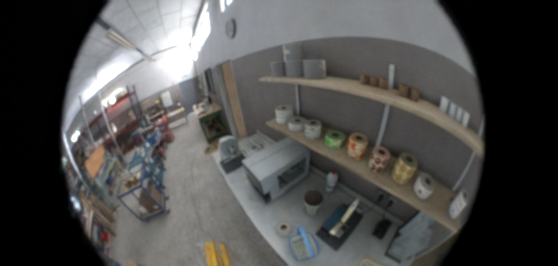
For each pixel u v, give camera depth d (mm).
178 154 3396
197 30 3331
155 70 4604
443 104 184
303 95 1000
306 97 983
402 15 196
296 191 1078
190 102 6724
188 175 2603
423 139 366
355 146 562
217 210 1847
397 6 181
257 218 895
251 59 1366
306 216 860
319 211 875
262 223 854
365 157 597
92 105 1930
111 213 1010
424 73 263
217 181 2420
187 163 2990
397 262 276
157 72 4729
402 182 384
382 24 320
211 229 1538
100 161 1451
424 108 237
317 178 1162
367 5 309
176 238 1291
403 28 240
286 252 639
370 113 616
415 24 166
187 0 1487
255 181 904
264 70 1265
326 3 470
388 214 620
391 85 442
